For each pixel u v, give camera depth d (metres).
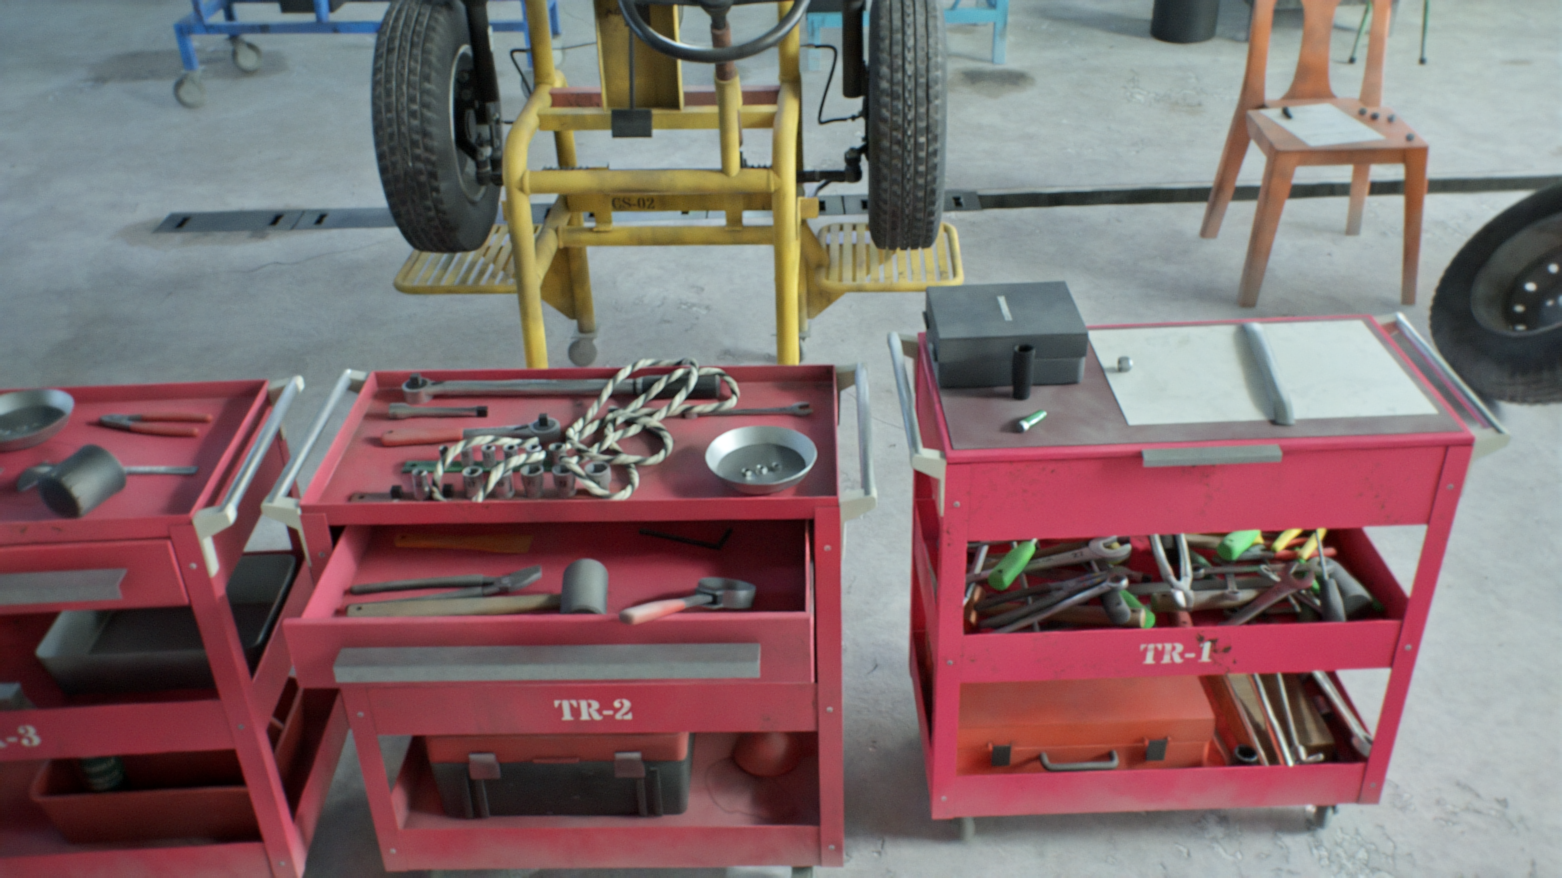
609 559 1.904
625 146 5.177
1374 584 2.197
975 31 6.313
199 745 2.006
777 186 2.878
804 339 3.688
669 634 1.665
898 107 2.953
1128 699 2.242
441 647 1.681
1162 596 2.136
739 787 2.286
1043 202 4.716
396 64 3.023
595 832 2.119
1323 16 3.981
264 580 2.273
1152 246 4.290
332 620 1.670
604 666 1.648
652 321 3.957
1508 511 3.063
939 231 3.520
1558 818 2.329
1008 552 2.348
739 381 2.115
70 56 6.327
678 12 2.956
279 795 2.079
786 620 1.651
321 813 2.409
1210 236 4.323
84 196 4.881
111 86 5.941
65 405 2.071
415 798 2.288
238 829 2.222
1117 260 4.212
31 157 5.224
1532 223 3.483
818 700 1.972
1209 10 5.980
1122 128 5.184
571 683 1.708
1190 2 5.946
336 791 2.451
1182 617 2.127
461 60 3.331
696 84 5.781
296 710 2.331
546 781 2.199
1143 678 2.283
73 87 5.939
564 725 2.008
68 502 1.819
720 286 4.139
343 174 5.005
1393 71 5.635
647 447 1.967
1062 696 2.252
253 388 2.112
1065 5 6.629
